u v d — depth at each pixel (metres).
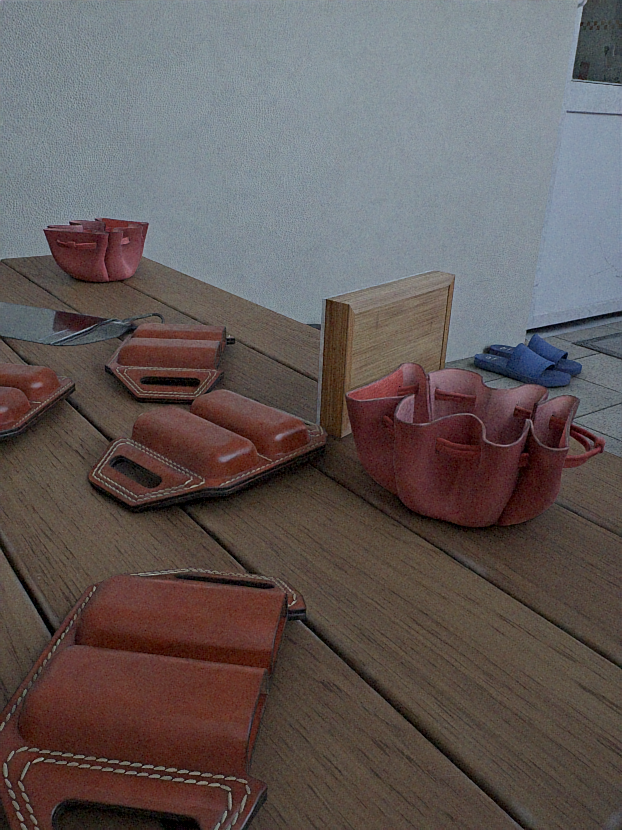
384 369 0.561
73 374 0.638
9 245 1.370
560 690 0.310
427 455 0.412
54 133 1.350
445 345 0.629
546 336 2.528
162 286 0.955
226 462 0.436
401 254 1.964
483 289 2.210
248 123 1.573
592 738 0.286
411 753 0.276
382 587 0.372
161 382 0.629
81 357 0.680
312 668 0.316
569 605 0.364
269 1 1.509
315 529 0.420
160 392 0.585
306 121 1.656
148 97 1.429
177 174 1.518
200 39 1.451
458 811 0.254
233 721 0.246
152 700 0.252
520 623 0.350
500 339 2.340
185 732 0.245
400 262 1.972
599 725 0.292
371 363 0.543
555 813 0.254
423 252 2.010
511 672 0.319
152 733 0.246
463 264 2.121
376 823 0.248
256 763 0.269
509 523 0.422
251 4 1.488
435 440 0.412
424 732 0.290
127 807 0.233
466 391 0.487
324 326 0.517
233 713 0.249
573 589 0.377
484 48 1.894
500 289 2.257
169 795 0.236
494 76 1.947
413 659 0.324
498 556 0.403
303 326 0.808
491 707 0.299
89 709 0.250
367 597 0.364
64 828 0.241
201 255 1.613
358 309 0.509
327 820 0.248
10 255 1.377
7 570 0.371
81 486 0.455
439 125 1.891
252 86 1.550
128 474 0.472
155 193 1.504
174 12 1.404
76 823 0.243
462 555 0.403
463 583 0.378
